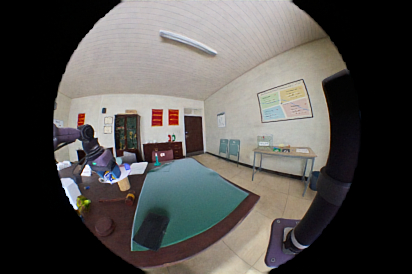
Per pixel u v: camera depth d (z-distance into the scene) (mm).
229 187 430
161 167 747
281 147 1089
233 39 859
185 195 372
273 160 1341
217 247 249
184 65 1545
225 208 267
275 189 847
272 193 792
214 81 2361
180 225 175
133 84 1710
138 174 531
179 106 3318
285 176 1040
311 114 667
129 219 122
